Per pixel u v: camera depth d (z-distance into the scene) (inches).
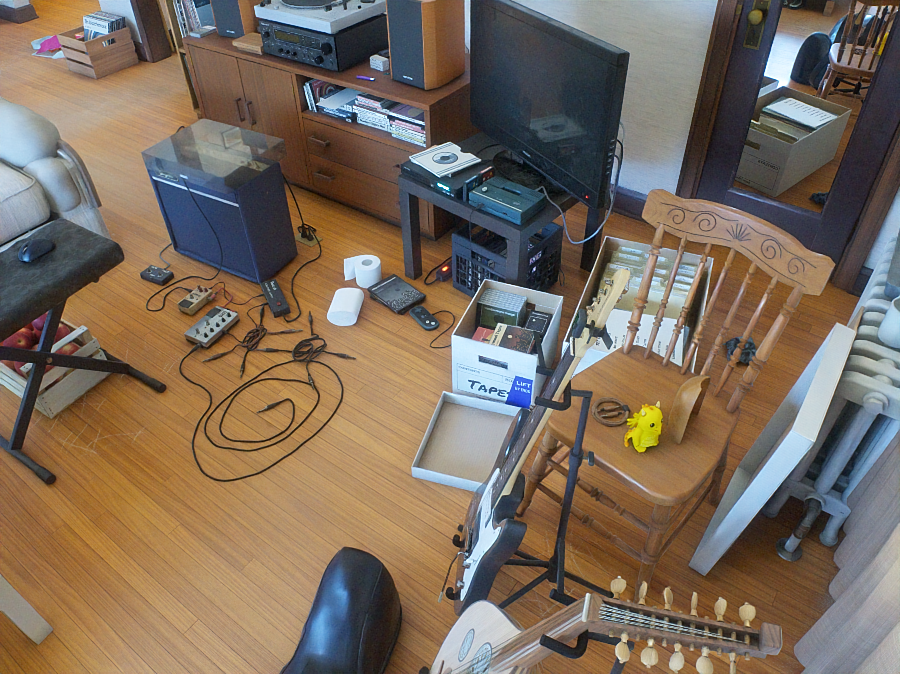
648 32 98.05
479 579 56.16
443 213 109.08
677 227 61.49
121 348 94.88
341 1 104.18
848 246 98.01
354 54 104.88
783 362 90.27
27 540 72.00
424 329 96.62
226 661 62.31
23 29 208.39
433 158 92.66
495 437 81.70
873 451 60.51
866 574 42.53
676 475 57.34
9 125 94.64
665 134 105.70
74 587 67.90
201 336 94.09
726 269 60.26
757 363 59.05
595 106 75.72
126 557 70.49
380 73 103.84
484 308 86.86
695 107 99.32
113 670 61.62
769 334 57.88
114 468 79.24
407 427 83.28
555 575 62.87
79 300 103.24
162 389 88.07
